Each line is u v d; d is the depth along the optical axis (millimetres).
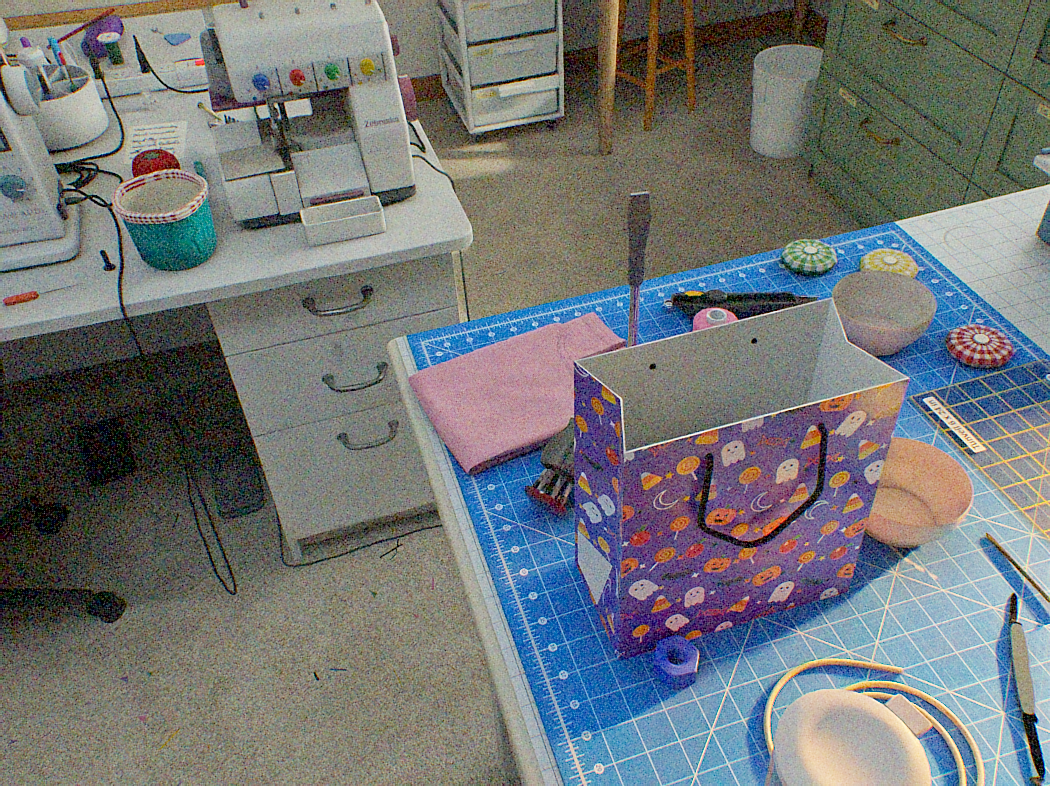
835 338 692
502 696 739
